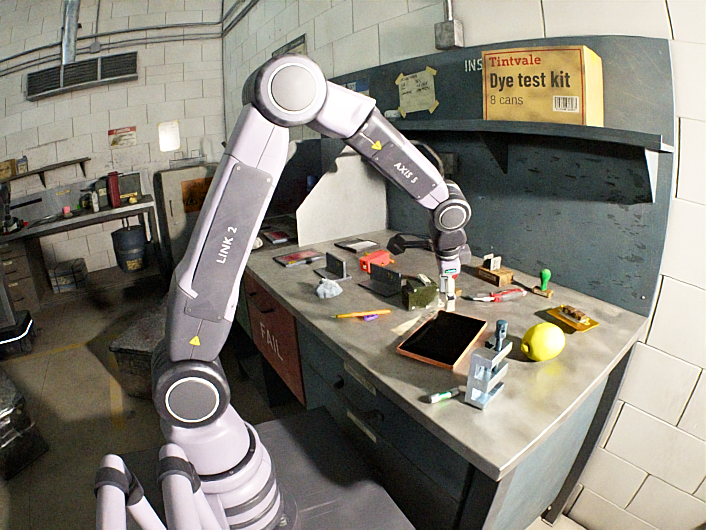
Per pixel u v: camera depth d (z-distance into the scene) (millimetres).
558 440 755
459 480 557
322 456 724
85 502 1112
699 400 665
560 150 930
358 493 629
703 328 659
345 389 855
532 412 550
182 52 3242
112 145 3136
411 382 658
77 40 2518
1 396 1195
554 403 563
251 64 2812
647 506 784
